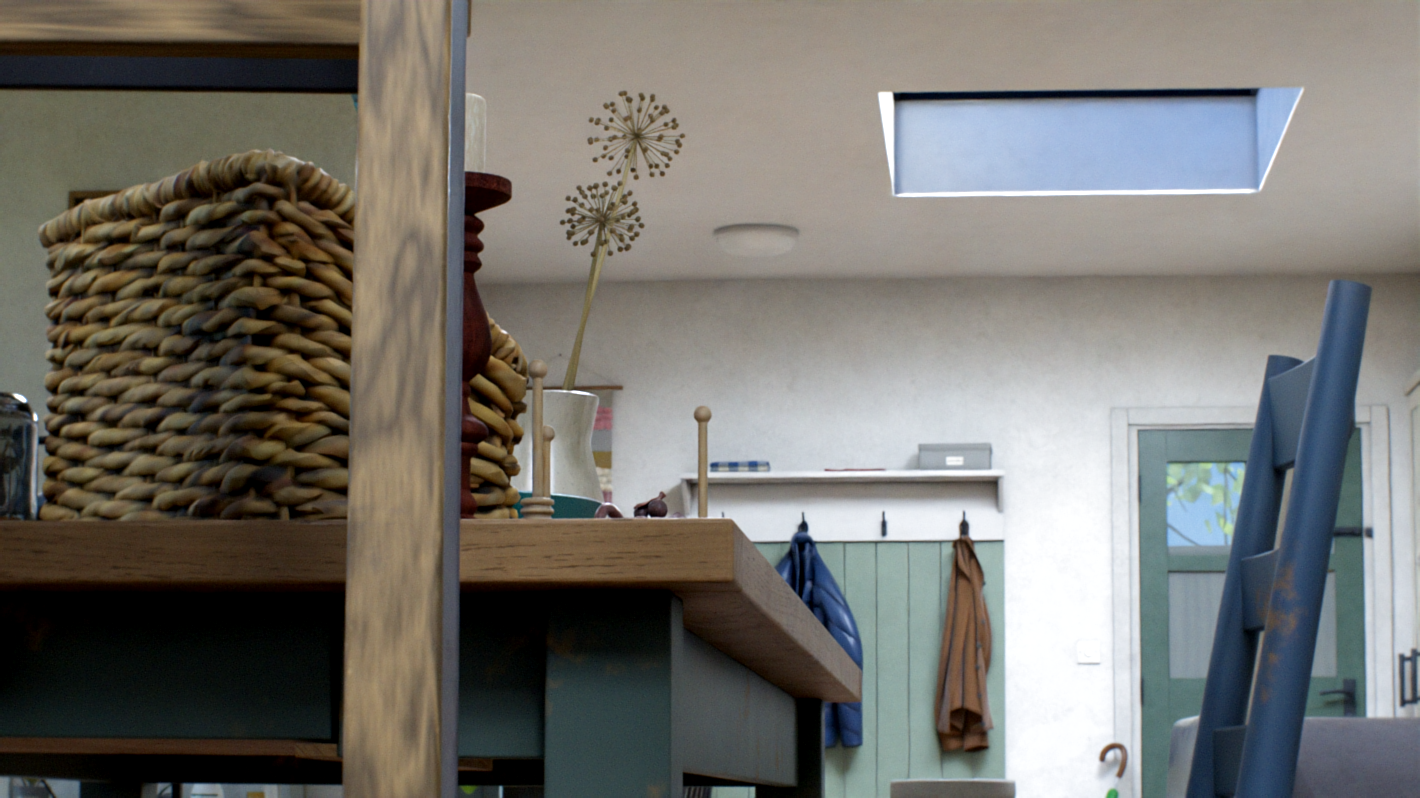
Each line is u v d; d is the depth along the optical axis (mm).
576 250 11396
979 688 11554
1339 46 8323
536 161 9850
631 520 1738
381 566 1169
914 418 11895
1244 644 2300
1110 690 11699
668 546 1734
